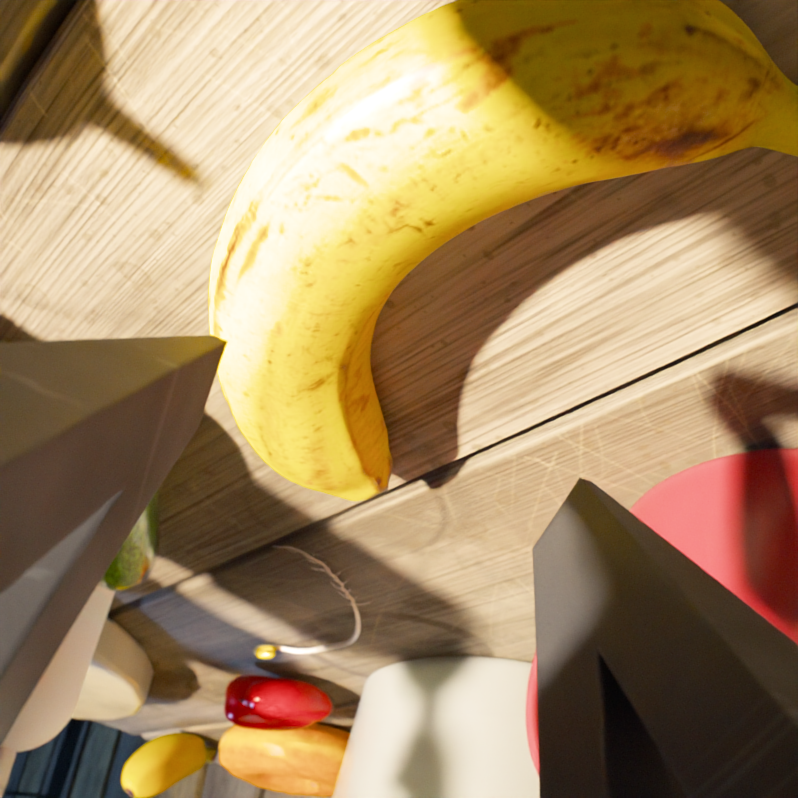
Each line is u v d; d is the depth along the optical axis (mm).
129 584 228
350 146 100
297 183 106
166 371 51
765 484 175
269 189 108
